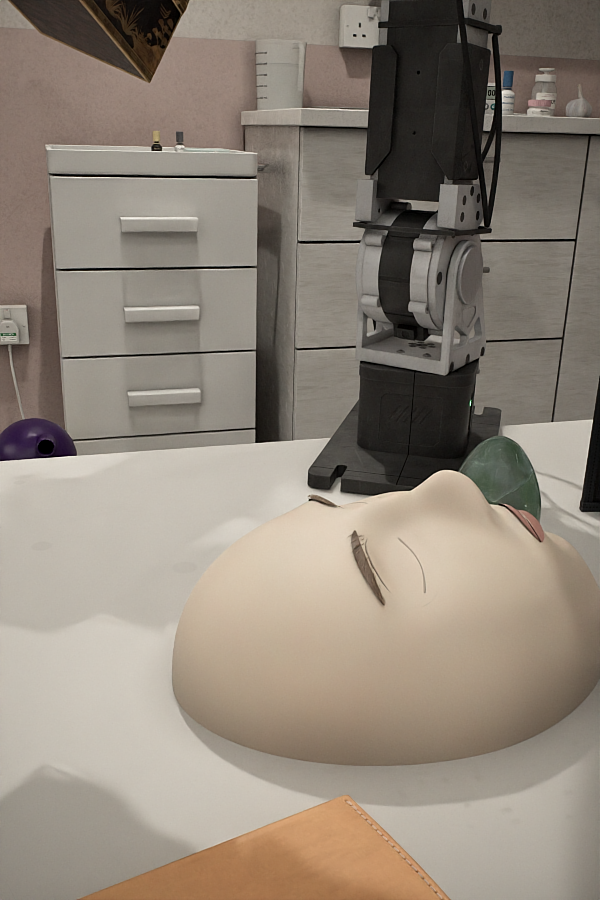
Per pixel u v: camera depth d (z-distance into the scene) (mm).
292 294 1718
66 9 342
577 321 1872
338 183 1631
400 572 367
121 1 343
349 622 348
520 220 1757
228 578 378
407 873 270
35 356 2075
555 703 374
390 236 613
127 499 596
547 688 368
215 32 1946
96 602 466
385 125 597
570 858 309
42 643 428
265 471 651
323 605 352
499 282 1790
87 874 297
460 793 338
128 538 540
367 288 626
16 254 1987
